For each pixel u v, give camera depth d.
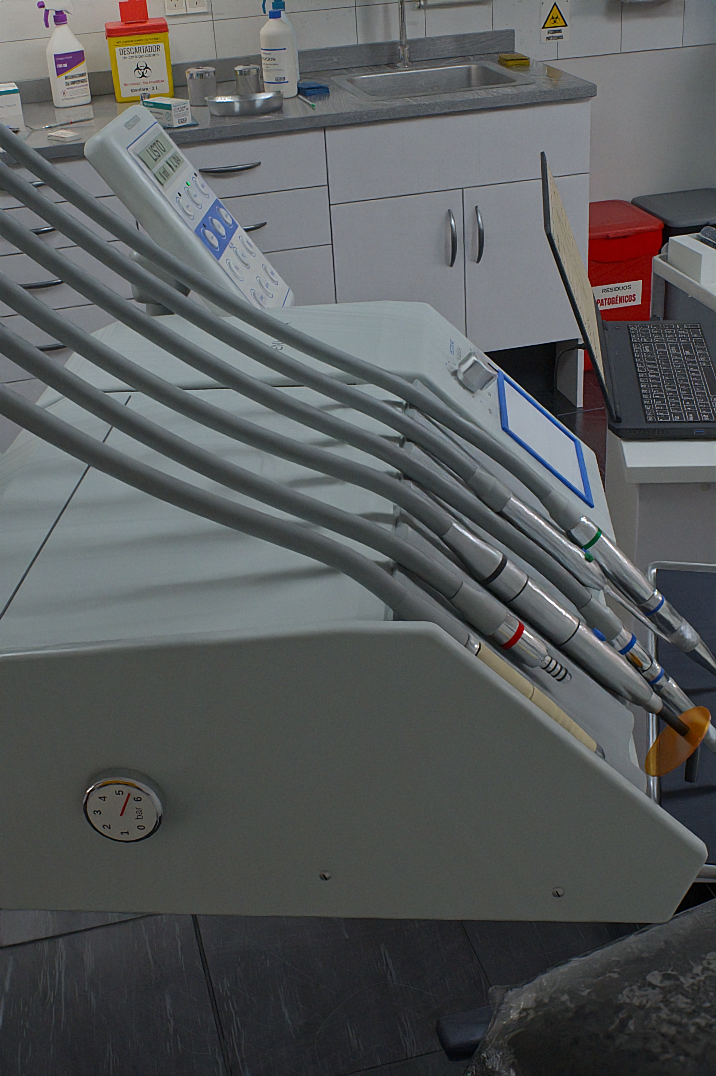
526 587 0.807
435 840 0.690
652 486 1.745
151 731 0.671
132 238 0.913
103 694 0.663
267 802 0.686
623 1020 1.281
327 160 3.345
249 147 3.281
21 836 0.706
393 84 3.717
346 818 0.687
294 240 3.415
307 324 1.103
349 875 0.704
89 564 0.758
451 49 3.850
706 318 4.116
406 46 3.745
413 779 0.674
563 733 0.660
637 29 3.982
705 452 1.743
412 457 0.844
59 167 3.188
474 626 0.753
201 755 0.675
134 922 2.179
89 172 3.211
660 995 1.300
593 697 0.796
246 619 0.693
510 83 3.462
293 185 3.351
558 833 0.683
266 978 2.059
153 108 3.233
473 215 3.506
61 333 0.753
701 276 2.370
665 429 1.767
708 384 1.879
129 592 0.726
